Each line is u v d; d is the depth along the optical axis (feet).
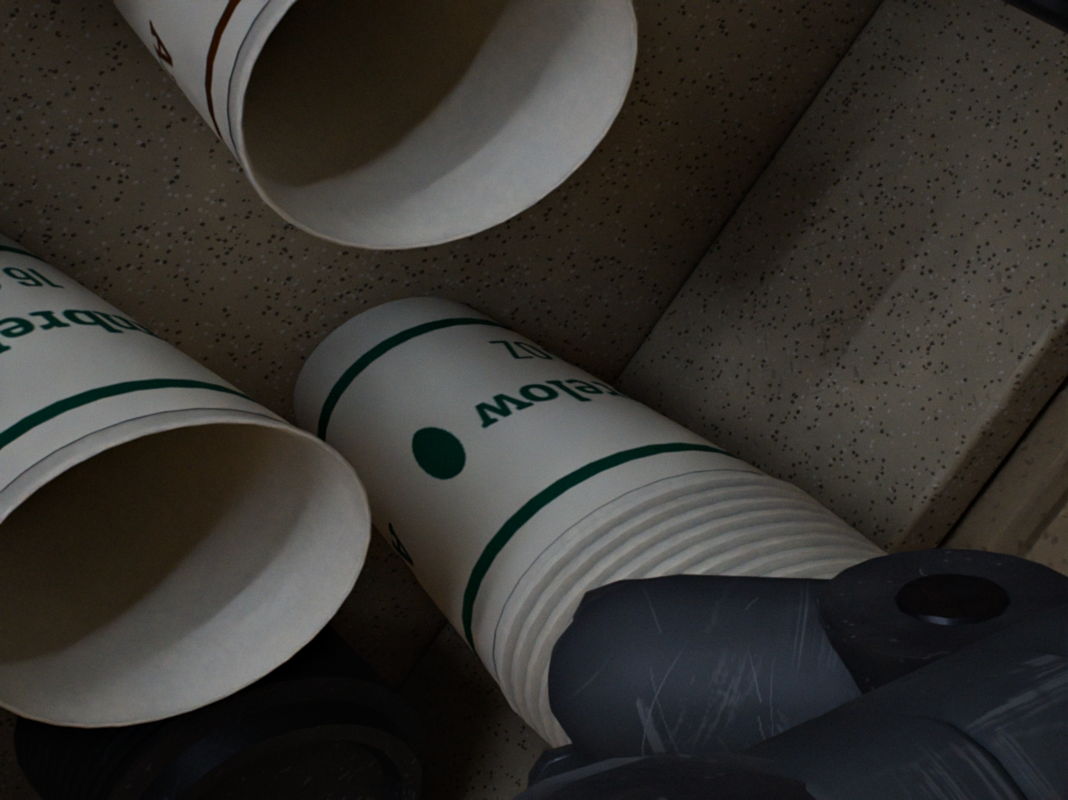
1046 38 2.408
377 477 2.354
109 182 2.263
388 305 2.482
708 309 2.617
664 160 2.546
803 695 0.649
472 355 2.381
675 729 0.655
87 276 2.309
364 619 2.720
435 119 2.078
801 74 2.565
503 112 2.053
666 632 0.659
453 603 2.251
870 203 2.506
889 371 2.447
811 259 2.541
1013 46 2.431
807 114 2.585
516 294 2.558
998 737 0.454
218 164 2.305
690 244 2.628
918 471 2.399
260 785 2.483
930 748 0.451
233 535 2.115
